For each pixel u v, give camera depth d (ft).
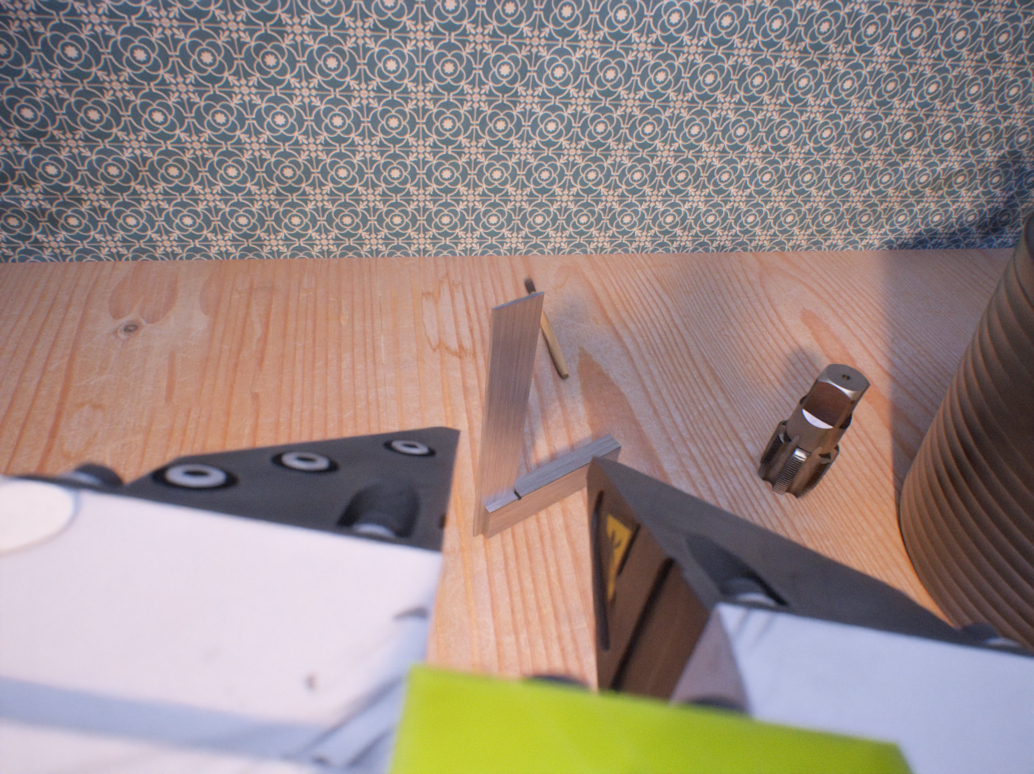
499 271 2.283
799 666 0.181
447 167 2.086
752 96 2.100
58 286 1.991
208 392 1.738
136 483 0.207
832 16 1.966
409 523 0.242
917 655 0.195
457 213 2.207
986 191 2.547
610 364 1.982
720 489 1.670
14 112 1.760
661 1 1.852
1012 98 2.275
